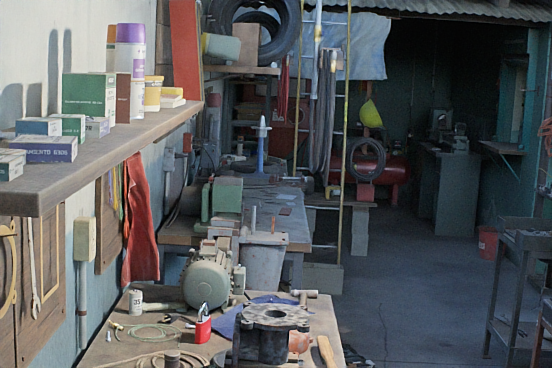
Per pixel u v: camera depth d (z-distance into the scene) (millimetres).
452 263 6208
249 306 1726
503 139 6739
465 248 6752
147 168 2855
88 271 1983
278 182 4238
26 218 1372
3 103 1273
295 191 4089
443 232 7252
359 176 5928
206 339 1972
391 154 8777
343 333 4495
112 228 2161
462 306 5072
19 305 1355
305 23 5660
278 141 8635
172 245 3004
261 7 5657
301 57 5522
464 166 7106
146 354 1833
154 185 3055
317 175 9168
